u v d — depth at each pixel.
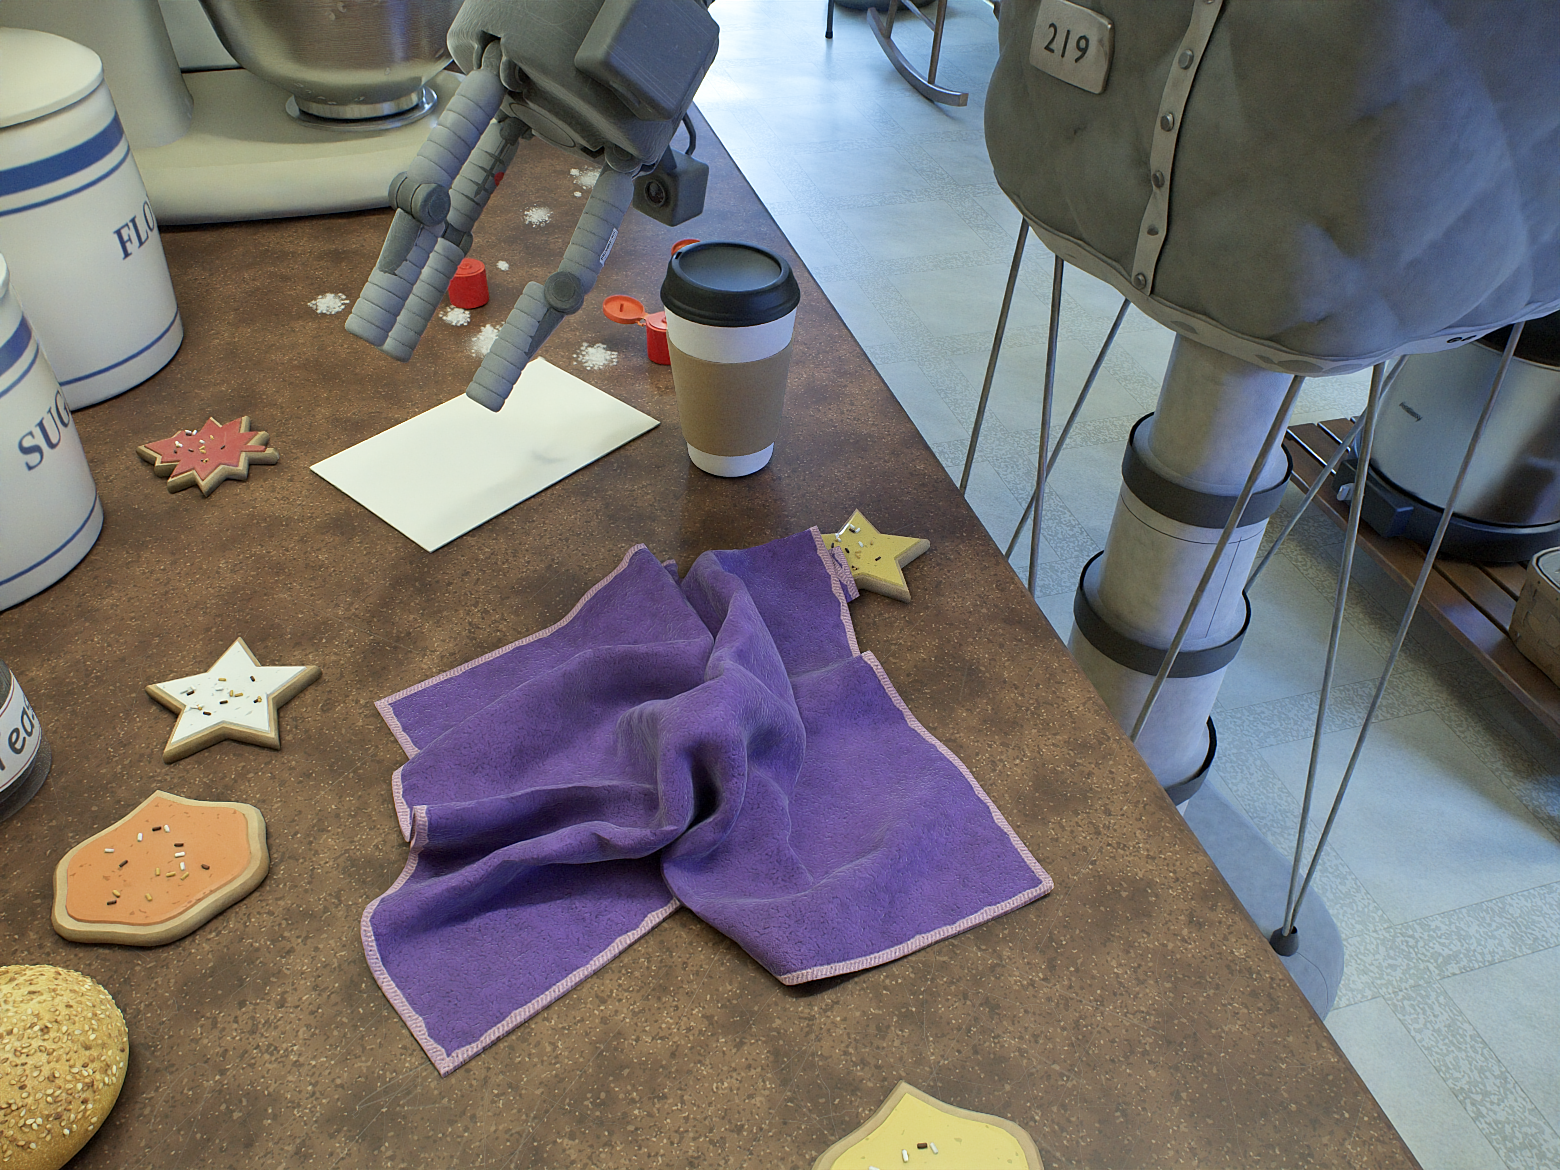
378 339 0.402
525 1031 0.386
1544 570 1.631
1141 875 0.439
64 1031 0.349
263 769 0.465
